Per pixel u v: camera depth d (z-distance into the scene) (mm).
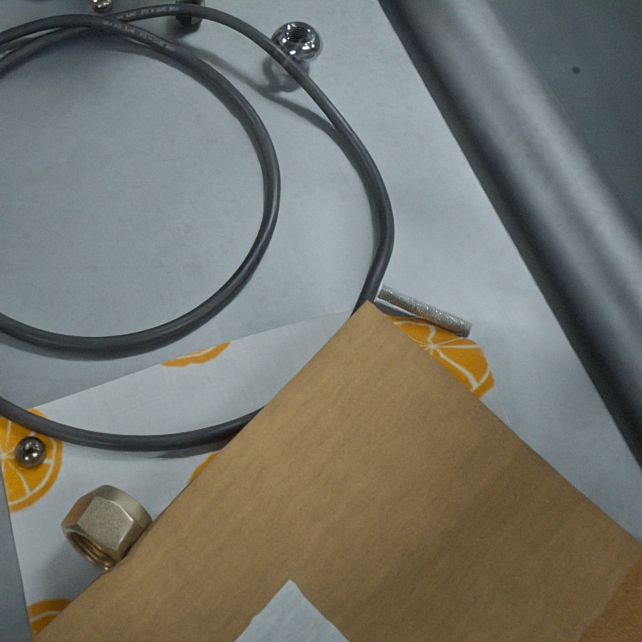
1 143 511
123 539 370
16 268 469
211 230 480
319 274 465
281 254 471
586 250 472
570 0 1894
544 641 370
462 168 498
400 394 415
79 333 450
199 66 531
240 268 460
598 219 478
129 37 551
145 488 409
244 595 376
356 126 514
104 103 525
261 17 558
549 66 1802
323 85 530
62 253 474
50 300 460
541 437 419
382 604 378
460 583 382
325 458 404
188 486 389
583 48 1825
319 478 400
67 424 425
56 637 362
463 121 535
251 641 369
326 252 472
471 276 463
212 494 390
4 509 406
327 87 529
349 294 459
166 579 372
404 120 515
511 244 472
